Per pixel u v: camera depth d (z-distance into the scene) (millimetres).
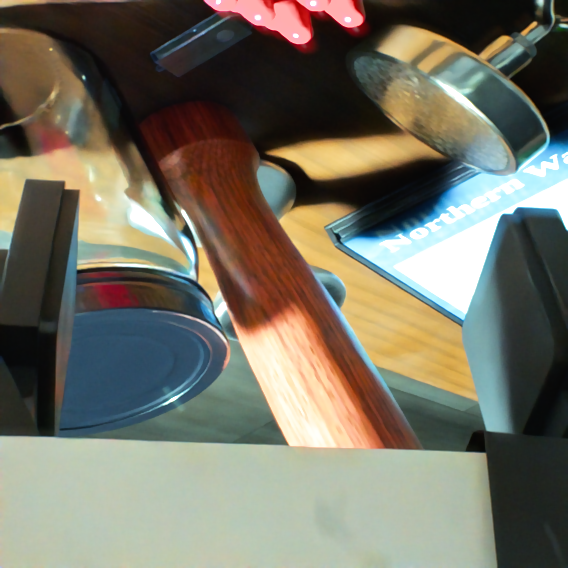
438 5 463
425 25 470
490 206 564
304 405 384
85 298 326
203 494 113
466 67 419
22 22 415
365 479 117
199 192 448
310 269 428
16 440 117
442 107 439
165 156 457
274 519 111
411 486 116
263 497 113
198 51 441
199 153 454
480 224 575
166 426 1934
